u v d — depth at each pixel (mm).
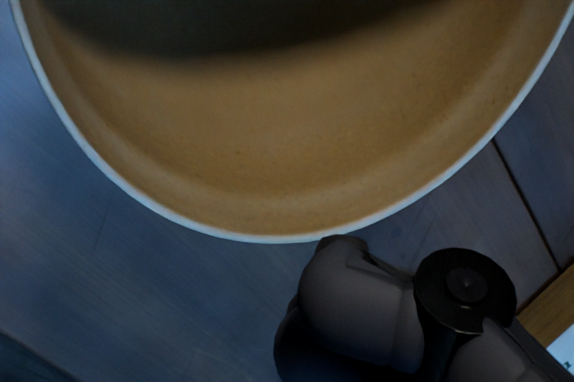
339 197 215
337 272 82
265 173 219
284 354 95
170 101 222
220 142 223
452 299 79
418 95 233
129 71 215
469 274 81
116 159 175
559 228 431
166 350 352
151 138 201
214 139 222
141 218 310
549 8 208
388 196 214
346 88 245
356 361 93
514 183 396
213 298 348
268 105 241
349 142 231
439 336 77
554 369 75
